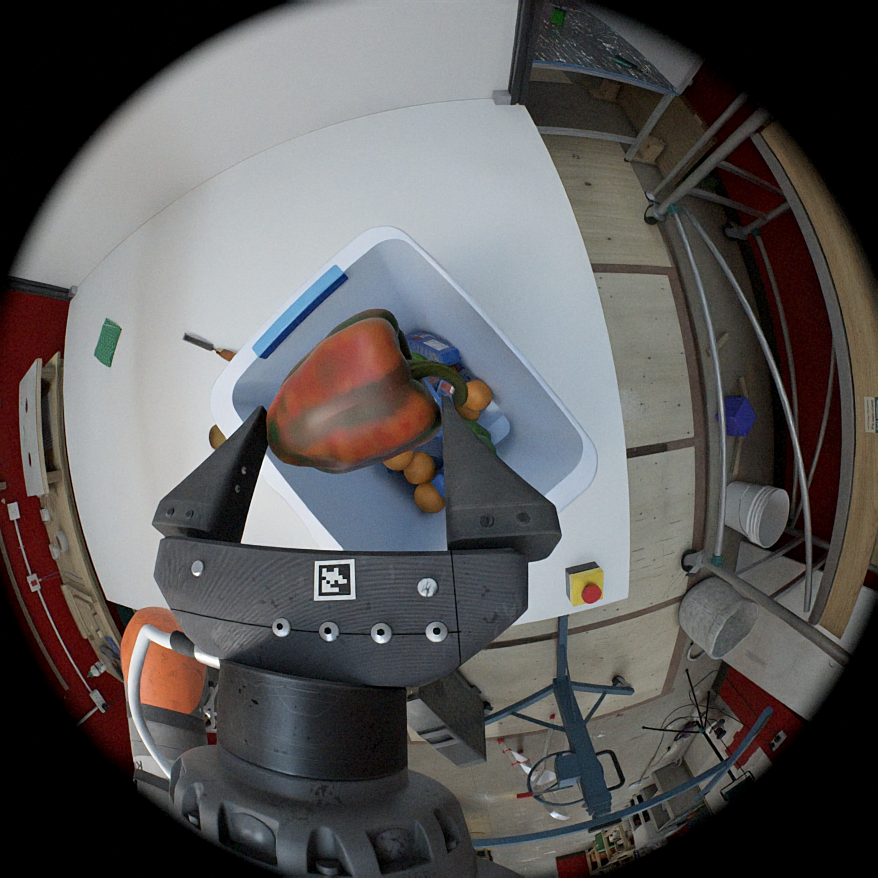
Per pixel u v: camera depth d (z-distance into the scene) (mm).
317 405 134
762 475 1389
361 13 215
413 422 142
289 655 76
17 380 669
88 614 862
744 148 757
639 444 1426
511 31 298
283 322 295
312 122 554
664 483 1432
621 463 623
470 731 1201
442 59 404
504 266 605
